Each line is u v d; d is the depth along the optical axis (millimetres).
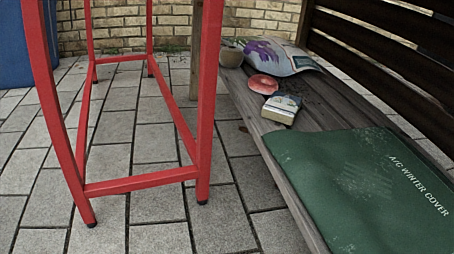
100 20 1558
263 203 735
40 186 669
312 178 404
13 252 478
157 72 1109
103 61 1222
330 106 702
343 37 901
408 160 504
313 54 2109
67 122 963
